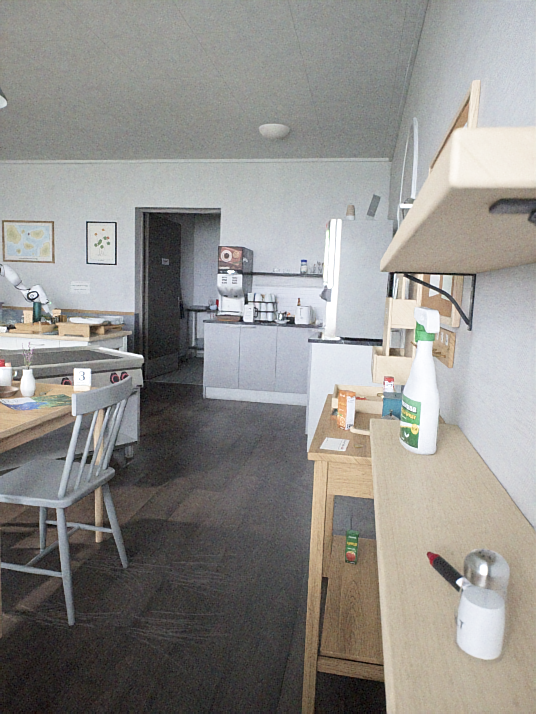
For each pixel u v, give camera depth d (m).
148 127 4.787
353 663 1.439
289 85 3.686
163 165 6.006
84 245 6.305
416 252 0.615
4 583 2.067
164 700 1.514
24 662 1.643
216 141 5.157
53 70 3.584
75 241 6.320
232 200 5.913
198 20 2.839
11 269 4.763
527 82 0.805
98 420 2.332
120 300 6.311
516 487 0.738
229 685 1.580
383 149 5.212
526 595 0.504
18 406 1.959
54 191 6.288
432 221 0.358
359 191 5.651
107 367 3.346
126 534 2.513
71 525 2.217
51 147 5.629
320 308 5.878
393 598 0.490
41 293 4.902
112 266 6.274
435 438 0.934
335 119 4.369
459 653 0.418
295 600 2.029
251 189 5.858
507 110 0.914
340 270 3.749
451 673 0.395
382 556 0.569
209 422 4.675
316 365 3.825
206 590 2.073
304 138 4.943
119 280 6.281
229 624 1.868
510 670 0.401
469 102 1.173
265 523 2.690
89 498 2.918
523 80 0.828
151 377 6.731
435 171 0.298
